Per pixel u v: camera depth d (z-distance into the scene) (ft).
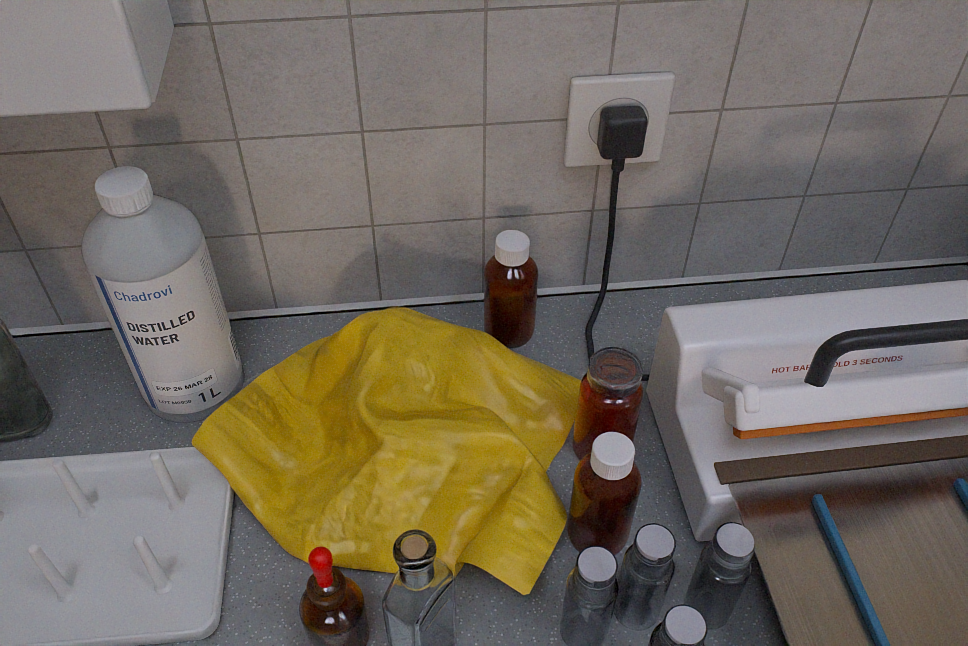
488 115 2.357
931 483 2.102
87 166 2.334
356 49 2.176
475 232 2.651
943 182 2.716
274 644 2.065
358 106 2.293
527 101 2.339
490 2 2.126
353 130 2.345
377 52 2.189
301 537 2.179
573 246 2.738
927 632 1.850
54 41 1.699
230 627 2.093
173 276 2.135
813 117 2.482
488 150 2.440
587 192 2.588
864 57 2.357
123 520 2.274
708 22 2.230
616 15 2.188
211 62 2.159
